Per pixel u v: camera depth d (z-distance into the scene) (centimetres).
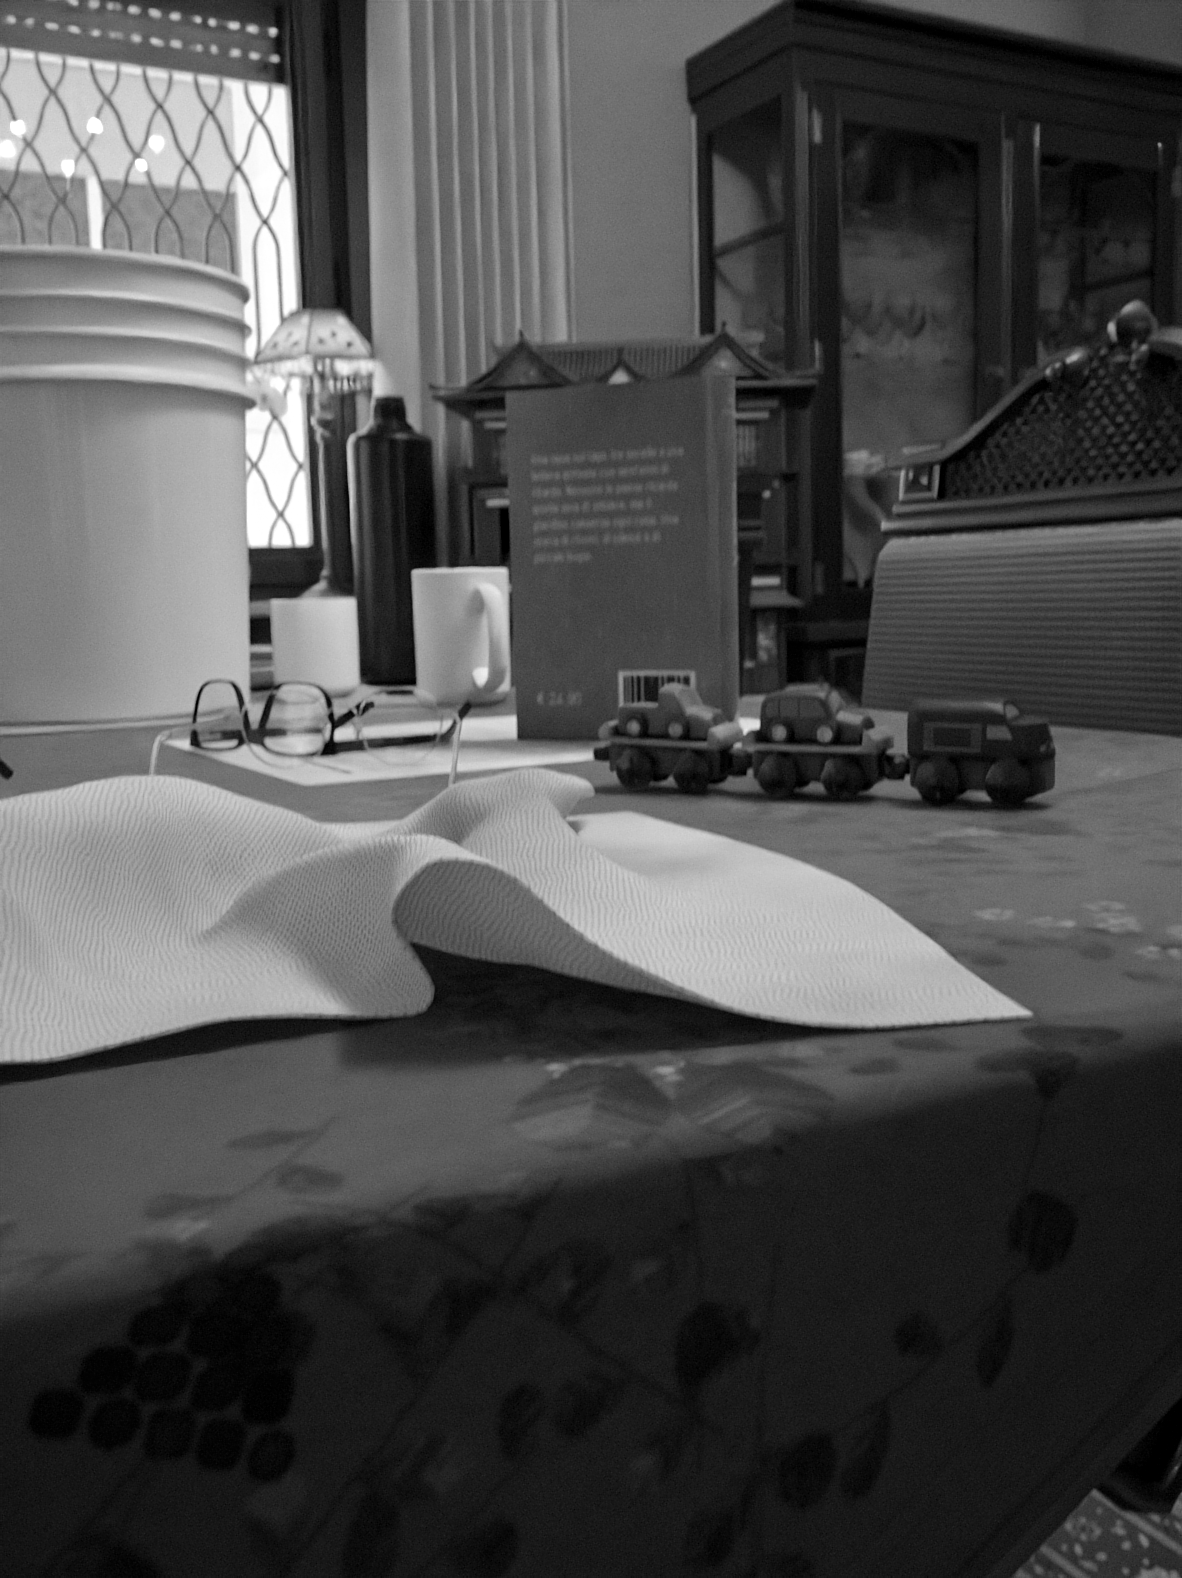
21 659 118.4
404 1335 23.5
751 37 307.4
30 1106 28.7
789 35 296.5
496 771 81.2
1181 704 94.5
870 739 65.5
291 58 315.1
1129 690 97.8
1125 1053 30.8
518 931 35.1
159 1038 33.0
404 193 290.4
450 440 306.4
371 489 157.7
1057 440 111.5
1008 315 330.9
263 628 310.9
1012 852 52.9
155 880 42.0
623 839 57.0
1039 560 106.6
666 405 90.5
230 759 90.5
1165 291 353.2
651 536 92.0
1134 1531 136.3
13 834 37.7
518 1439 24.8
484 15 295.1
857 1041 31.4
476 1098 28.5
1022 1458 30.7
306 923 39.0
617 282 328.2
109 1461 21.5
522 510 95.1
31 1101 29.0
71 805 40.8
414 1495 24.0
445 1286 23.8
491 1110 27.7
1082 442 109.4
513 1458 24.8
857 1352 28.2
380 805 69.1
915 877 48.8
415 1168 24.8
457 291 298.3
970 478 119.2
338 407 325.1
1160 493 100.8
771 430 262.2
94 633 118.6
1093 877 48.0
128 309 116.2
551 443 93.8
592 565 93.8
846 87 304.5
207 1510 22.4
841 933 40.7
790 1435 27.6
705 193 329.0
